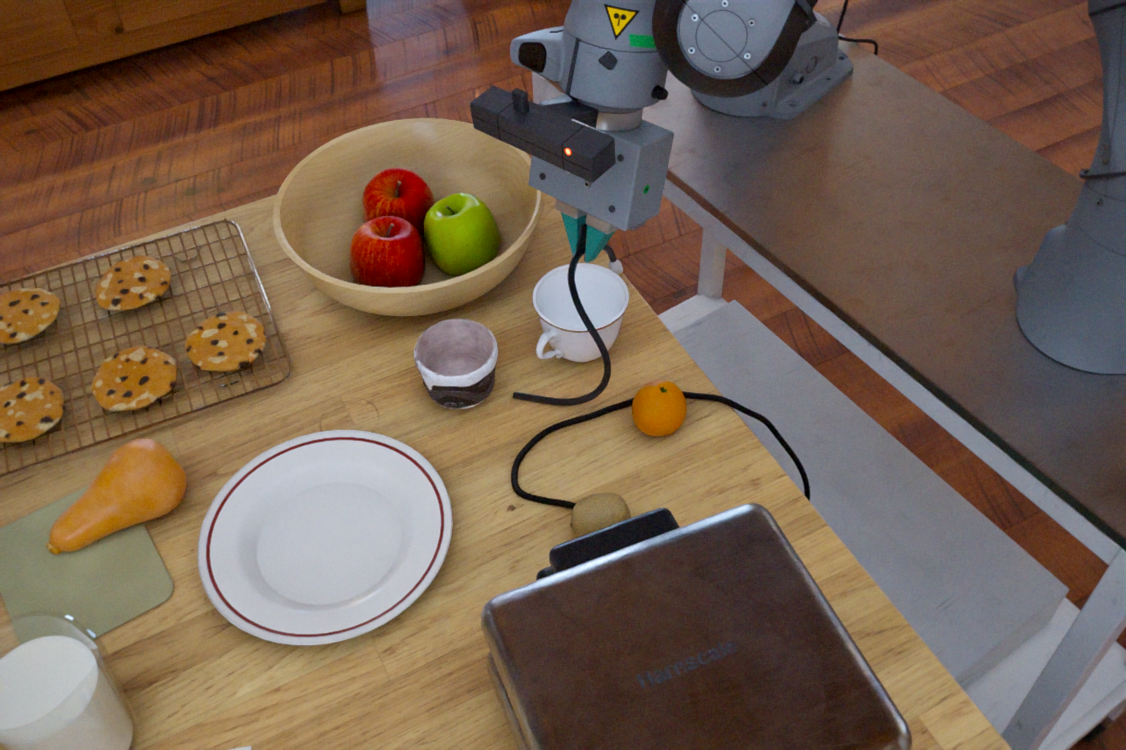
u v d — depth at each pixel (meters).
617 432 0.999
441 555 0.892
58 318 1.118
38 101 2.995
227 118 2.917
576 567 0.780
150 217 2.654
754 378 1.832
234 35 3.192
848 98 1.438
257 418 1.022
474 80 3.004
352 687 0.841
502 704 0.796
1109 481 1.022
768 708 0.701
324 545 0.921
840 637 0.735
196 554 0.925
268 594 0.883
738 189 1.320
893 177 1.327
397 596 0.870
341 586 0.894
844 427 1.757
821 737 0.688
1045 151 2.727
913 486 1.677
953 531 1.622
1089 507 1.004
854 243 1.250
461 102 2.937
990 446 1.081
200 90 3.008
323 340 1.087
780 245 1.251
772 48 0.738
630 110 0.887
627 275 2.471
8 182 2.760
